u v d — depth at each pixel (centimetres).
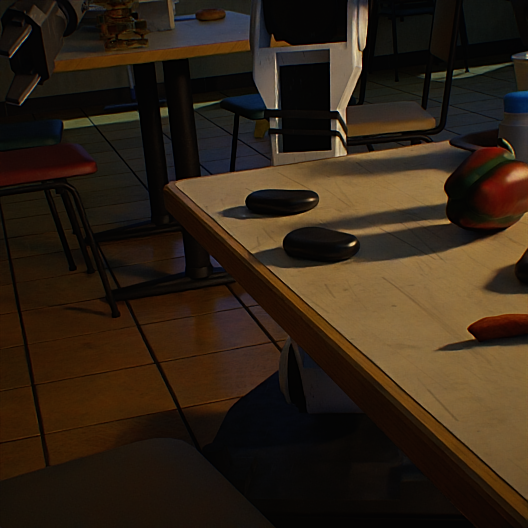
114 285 355.1
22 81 152.5
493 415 67.0
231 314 318.2
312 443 196.7
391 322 83.8
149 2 353.0
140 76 393.7
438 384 72.1
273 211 117.6
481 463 61.6
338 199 122.1
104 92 746.0
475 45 804.9
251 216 118.3
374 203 118.9
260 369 276.8
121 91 748.7
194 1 746.6
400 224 110.0
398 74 762.2
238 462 182.8
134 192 482.7
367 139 333.7
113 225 430.1
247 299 329.9
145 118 397.9
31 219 451.4
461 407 68.5
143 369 283.8
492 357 75.6
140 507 123.1
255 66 171.7
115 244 402.9
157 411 258.1
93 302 340.3
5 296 354.3
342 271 97.0
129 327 315.4
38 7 149.9
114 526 120.0
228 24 359.3
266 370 275.8
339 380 79.9
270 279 96.8
